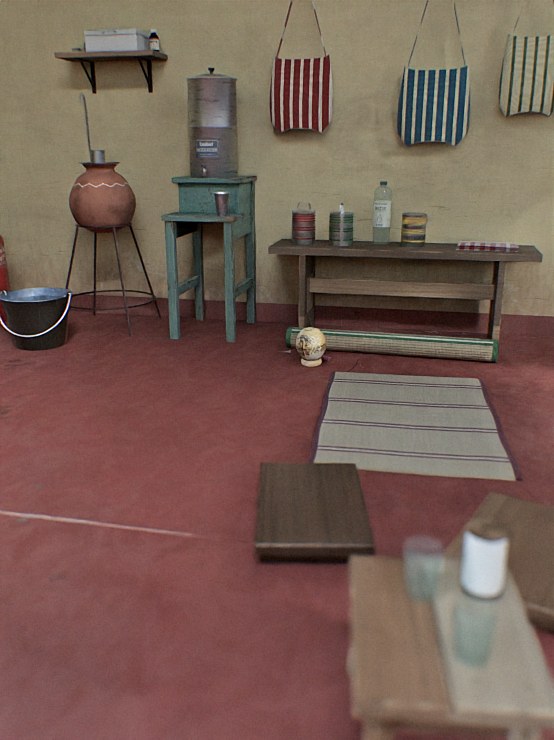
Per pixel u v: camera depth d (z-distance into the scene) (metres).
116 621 1.393
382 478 1.984
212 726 1.143
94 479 1.981
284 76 3.281
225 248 3.216
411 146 3.328
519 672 0.948
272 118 3.352
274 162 3.489
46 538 1.686
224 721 1.152
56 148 3.717
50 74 3.609
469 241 3.268
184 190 3.354
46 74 3.614
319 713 1.168
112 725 1.145
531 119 3.184
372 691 0.915
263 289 3.691
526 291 3.404
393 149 3.349
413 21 3.174
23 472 2.025
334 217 3.246
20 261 3.956
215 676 1.249
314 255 3.239
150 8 3.407
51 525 1.743
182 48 3.428
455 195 3.348
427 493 1.899
